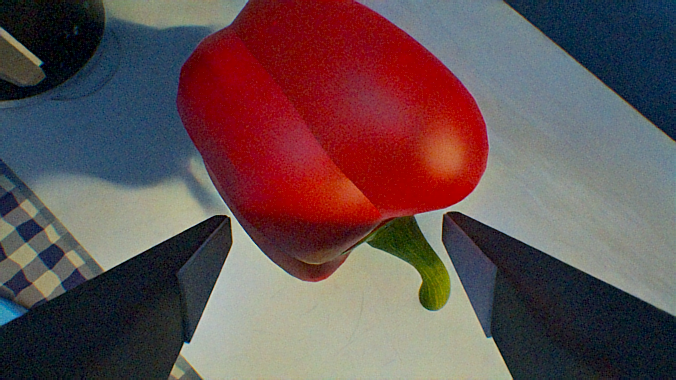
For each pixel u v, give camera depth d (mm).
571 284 84
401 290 236
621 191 269
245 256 233
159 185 239
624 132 282
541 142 273
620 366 59
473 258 108
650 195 270
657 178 274
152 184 239
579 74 291
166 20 270
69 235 225
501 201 258
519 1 417
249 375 216
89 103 248
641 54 369
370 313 231
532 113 278
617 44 378
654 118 401
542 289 82
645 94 391
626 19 358
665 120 394
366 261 239
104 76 254
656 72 370
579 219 260
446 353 229
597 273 251
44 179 233
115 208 233
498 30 295
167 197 237
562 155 272
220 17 274
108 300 80
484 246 107
